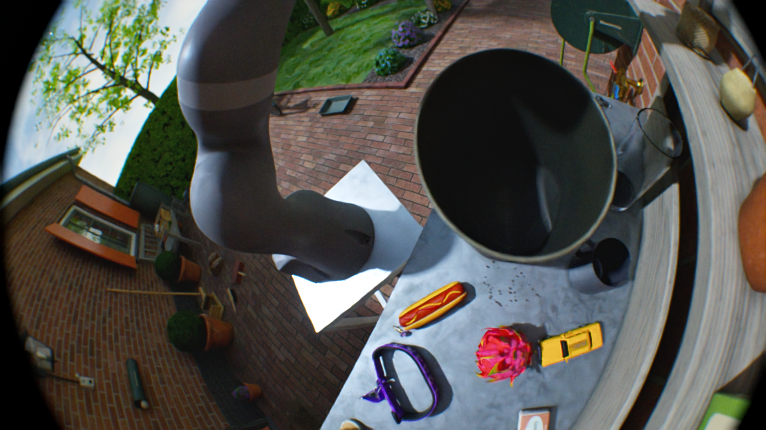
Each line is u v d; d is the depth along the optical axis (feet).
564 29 1.877
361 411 1.322
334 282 2.060
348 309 1.944
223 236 0.975
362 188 2.321
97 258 3.635
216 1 0.399
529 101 0.884
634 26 1.094
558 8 1.655
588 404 0.784
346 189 2.402
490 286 1.352
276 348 5.049
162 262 6.096
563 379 0.951
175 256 6.801
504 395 1.060
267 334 5.311
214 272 7.072
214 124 0.648
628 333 0.786
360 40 9.258
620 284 0.992
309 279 2.029
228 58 0.499
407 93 6.448
